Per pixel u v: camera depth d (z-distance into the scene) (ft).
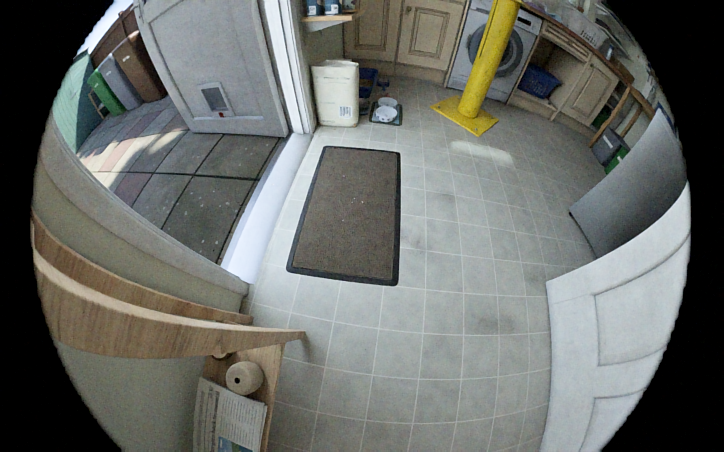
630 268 0.921
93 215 0.489
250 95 2.774
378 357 1.849
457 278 2.276
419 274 2.303
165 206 2.728
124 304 0.301
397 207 2.754
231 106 3.015
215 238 2.468
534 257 2.402
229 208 2.721
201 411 0.967
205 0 1.323
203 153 3.376
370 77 4.803
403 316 2.064
